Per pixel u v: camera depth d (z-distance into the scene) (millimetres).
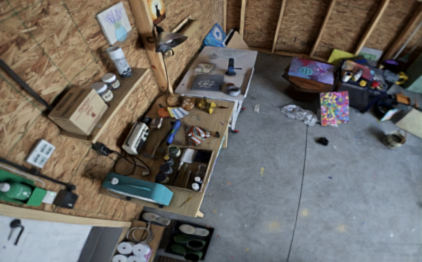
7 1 414
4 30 455
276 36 3133
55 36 650
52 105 756
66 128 784
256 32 3273
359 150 2353
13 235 713
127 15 999
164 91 1733
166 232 1841
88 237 1317
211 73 2042
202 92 1881
